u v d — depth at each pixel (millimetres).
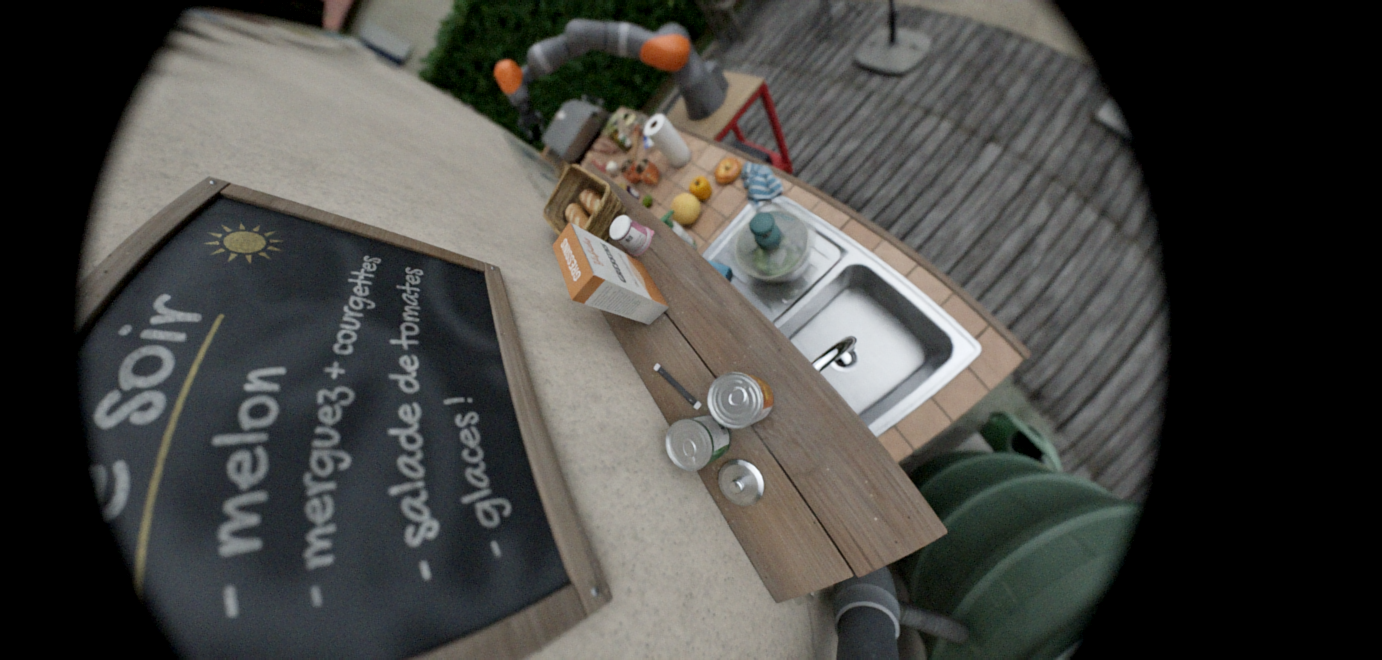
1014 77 613
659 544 259
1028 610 125
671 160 1052
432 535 142
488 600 134
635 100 2634
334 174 304
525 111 1117
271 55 370
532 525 190
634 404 427
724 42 2052
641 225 524
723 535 330
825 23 1390
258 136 223
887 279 568
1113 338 403
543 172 1484
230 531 67
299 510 99
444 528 150
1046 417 600
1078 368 517
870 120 1228
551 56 935
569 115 1693
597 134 1708
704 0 1990
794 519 295
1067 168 511
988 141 797
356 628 82
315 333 166
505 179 916
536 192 1083
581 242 379
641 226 519
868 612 241
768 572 299
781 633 249
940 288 483
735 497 345
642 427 396
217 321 110
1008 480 321
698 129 1212
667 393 456
